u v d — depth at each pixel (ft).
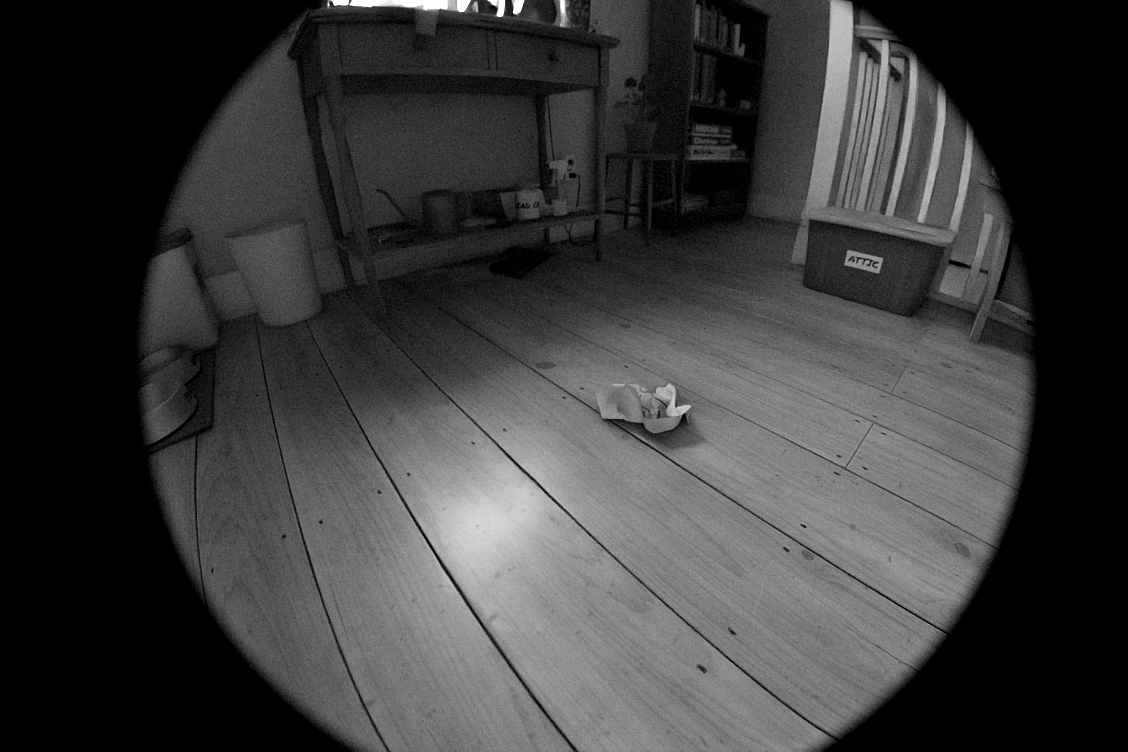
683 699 1.112
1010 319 3.587
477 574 1.503
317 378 2.783
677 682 1.158
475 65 3.338
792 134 7.567
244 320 3.799
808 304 3.968
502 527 1.700
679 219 7.014
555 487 1.899
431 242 3.769
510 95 5.076
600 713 1.085
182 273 2.848
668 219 7.162
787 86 7.259
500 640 1.282
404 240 3.821
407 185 4.678
